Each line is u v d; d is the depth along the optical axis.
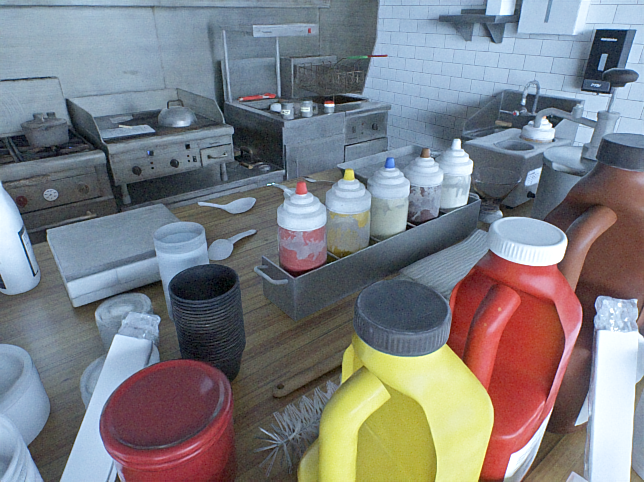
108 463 0.399
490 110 2.446
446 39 2.688
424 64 2.866
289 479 0.415
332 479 0.261
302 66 2.958
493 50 2.478
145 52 2.549
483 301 0.328
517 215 0.952
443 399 0.238
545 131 0.991
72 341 0.586
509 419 0.342
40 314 0.637
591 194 0.400
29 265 0.678
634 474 0.421
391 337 0.220
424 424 0.251
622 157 0.375
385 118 2.915
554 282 0.317
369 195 0.653
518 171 0.926
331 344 0.583
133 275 0.671
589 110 2.184
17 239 0.653
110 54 2.442
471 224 0.853
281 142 2.488
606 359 0.391
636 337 0.394
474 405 0.250
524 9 2.180
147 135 2.107
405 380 0.230
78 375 0.531
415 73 2.942
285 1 2.837
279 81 3.044
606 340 0.391
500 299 0.322
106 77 2.472
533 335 0.346
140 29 2.489
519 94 2.391
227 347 0.479
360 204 0.635
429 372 0.234
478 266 0.343
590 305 0.432
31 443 0.448
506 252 0.310
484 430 0.253
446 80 2.771
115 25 2.406
